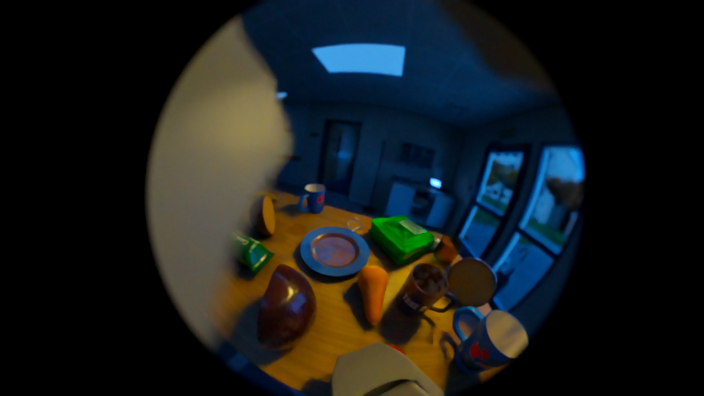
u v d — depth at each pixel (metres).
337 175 5.129
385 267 0.313
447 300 0.214
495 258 1.052
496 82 0.666
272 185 3.204
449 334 0.134
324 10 0.389
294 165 3.448
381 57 1.009
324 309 0.175
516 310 0.452
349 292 0.224
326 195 3.412
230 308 0.099
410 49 0.785
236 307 0.108
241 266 0.186
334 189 4.066
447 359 0.087
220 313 0.080
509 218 1.009
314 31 0.626
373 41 0.773
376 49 0.885
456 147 2.511
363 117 2.747
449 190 2.587
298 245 0.318
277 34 0.555
